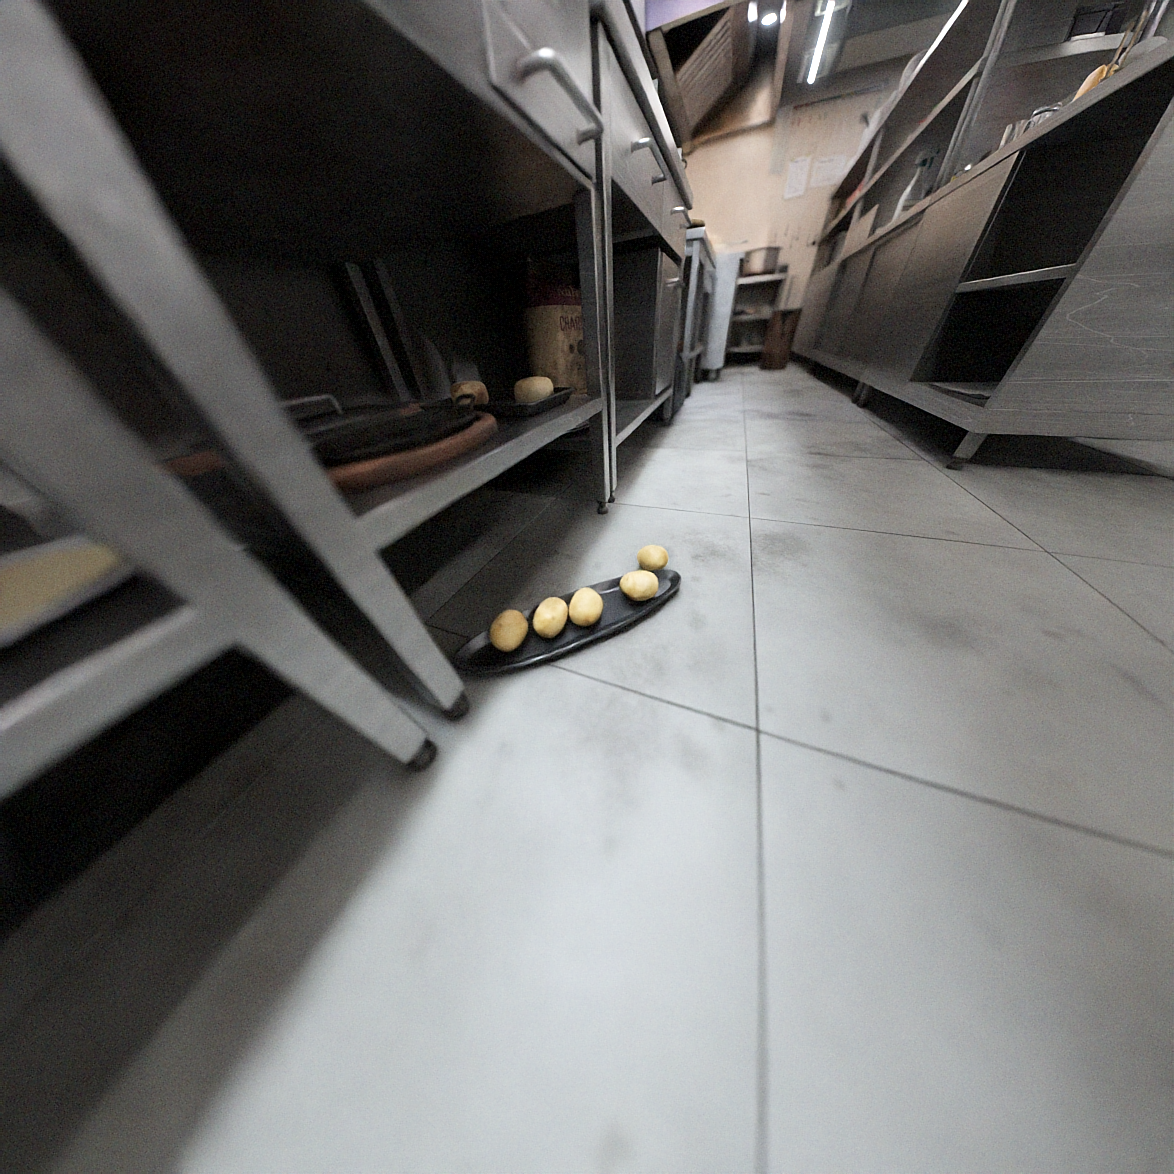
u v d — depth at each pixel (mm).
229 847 320
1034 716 359
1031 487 815
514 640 470
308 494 209
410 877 293
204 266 538
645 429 1612
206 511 292
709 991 227
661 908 265
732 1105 188
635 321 1108
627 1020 219
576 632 517
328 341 739
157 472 147
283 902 283
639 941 250
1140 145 728
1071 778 307
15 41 93
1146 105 603
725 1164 173
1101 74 677
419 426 459
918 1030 203
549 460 1311
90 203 116
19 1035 220
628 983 233
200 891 292
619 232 869
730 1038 209
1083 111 637
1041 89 1091
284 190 387
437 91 265
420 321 946
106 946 262
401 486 301
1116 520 664
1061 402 743
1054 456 972
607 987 232
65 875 305
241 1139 187
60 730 133
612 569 664
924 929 240
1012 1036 195
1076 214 836
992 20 1184
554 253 985
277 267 628
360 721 276
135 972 249
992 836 279
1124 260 585
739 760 353
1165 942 215
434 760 379
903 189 2033
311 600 659
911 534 682
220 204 396
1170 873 244
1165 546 581
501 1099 197
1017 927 234
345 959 252
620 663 472
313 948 258
